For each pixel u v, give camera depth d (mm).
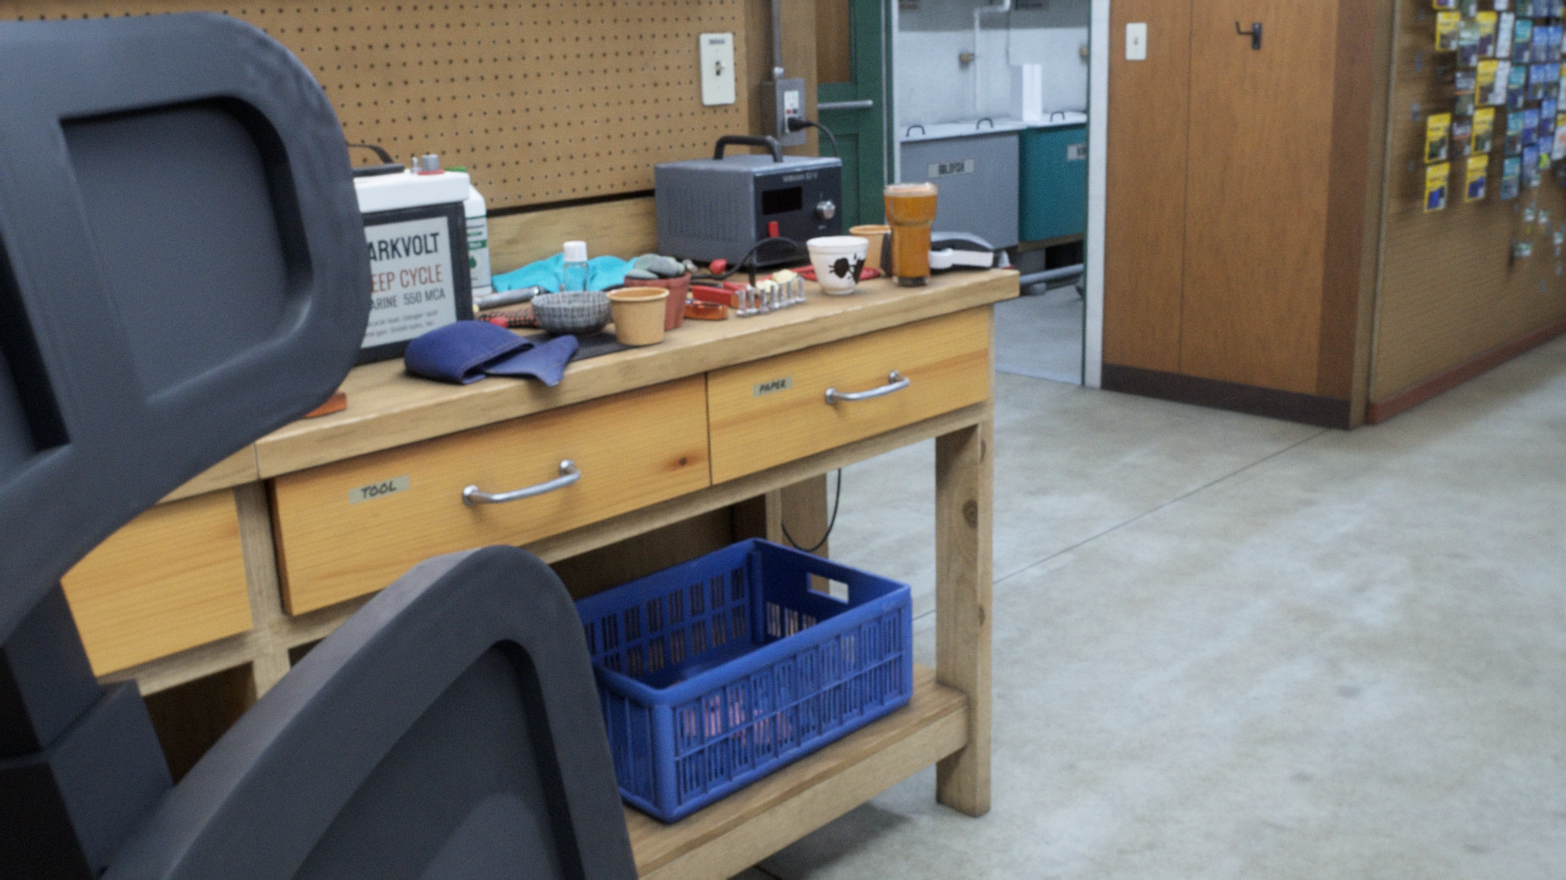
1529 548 3504
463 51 2099
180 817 373
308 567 1439
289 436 1389
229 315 421
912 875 2239
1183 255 4849
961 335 2117
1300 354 4625
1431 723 2652
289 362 432
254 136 437
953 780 2413
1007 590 3368
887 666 2263
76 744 359
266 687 1447
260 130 436
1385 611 3166
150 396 374
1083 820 2377
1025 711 2767
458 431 1539
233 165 429
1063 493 4052
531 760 583
